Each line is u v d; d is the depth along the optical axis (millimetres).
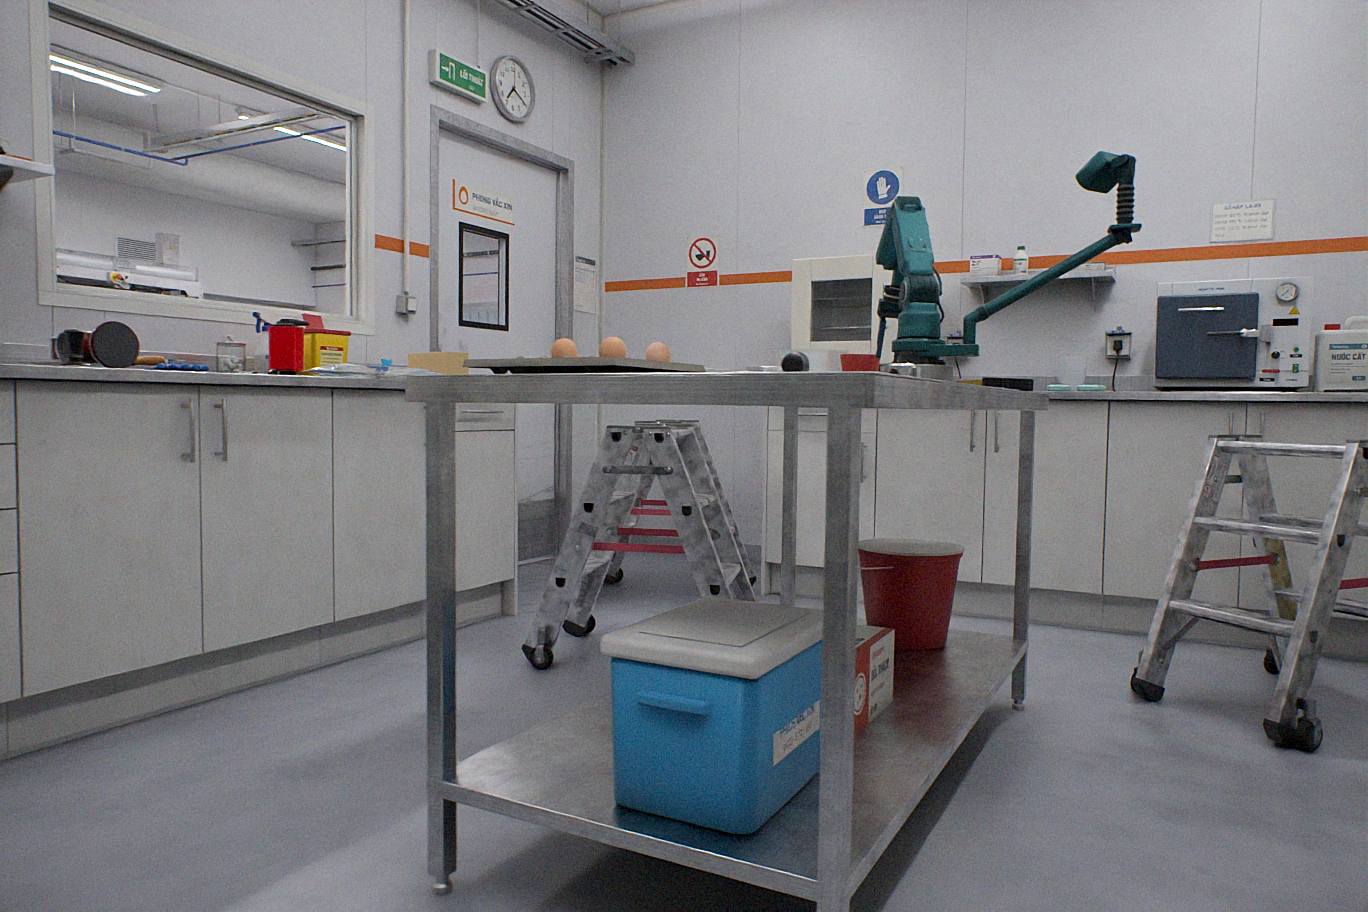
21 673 2141
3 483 2088
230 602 2595
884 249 2238
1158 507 3408
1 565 2091
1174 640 2687
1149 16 3924
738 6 4813
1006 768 2186
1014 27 4180
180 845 1757
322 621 2876
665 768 1436
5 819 1863
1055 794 2040
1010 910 1564
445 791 1571
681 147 5004
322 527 2863
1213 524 2672
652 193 5101
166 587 2430
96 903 1554
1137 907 1579
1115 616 3552
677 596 4139
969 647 2510
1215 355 3315
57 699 2267
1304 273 3704
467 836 1809
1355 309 3631
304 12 3491
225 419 2513
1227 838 1840
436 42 4097
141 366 2708
